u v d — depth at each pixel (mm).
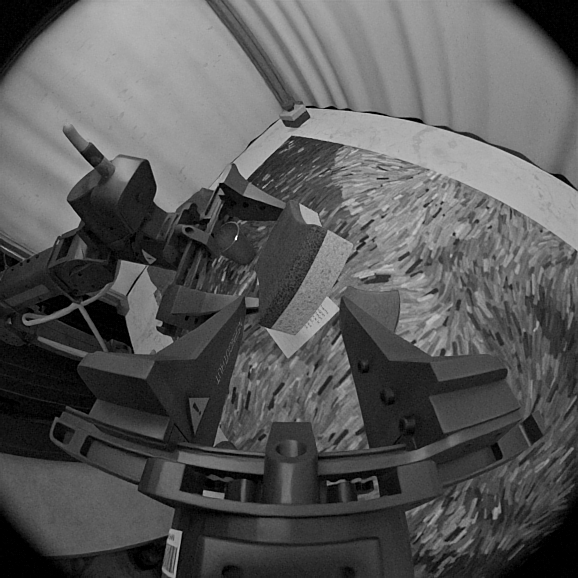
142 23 308
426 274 340
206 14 382
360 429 299
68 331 334
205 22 400
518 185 294
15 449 322
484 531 135
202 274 586
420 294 334
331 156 545
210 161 729
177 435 58
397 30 269
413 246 367
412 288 344
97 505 462
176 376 62
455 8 142
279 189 581
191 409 69
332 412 328
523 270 256
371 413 84
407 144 453
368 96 511
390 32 283
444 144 405
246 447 363
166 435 52
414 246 366
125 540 412
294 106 655
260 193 204
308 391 359
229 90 604
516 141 290
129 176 127
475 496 174
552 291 218
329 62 471
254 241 546
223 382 97
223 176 196
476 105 305
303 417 345
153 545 1106
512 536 102
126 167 127
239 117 693
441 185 378
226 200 219
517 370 219
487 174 335
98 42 272
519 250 268
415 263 355
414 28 234
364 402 91
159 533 542
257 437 363
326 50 425
